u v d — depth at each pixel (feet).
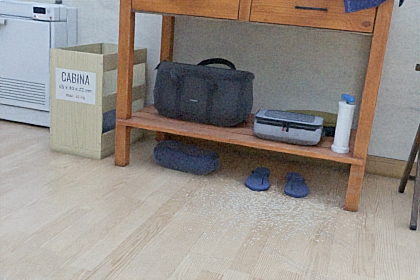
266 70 7.555
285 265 4.632
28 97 8.191
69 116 7.007
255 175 6.799
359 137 5.739
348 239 5.258
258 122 6.193
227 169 7.085
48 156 6.997
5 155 6.893
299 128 6.059
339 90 7.290
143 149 7.659
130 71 6.523
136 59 7.607
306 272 4.542
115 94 7.138
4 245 4.566
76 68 6.791
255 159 7.634
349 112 5.837
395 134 7.191
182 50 7.897
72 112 6.976
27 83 8.132
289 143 6.181
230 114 6.586
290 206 5.973
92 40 8.349
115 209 5.502
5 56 8.141
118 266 4.380
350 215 5.871
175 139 8.252
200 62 7.522
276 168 7.304
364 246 5.133
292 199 6.202
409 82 6.969
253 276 4.403
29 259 4.371
